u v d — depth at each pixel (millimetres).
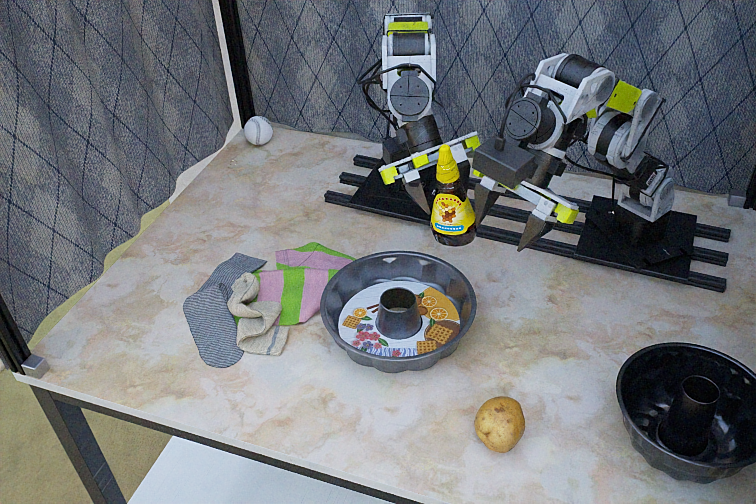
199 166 2099
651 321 1265
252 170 1684
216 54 1716
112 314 1334
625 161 1161
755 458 942
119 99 1401
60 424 1325
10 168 1177
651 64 1437
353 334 1267
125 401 1176
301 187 1623
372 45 1599
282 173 1669
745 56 1355
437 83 1618
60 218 1292
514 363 1205
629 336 1240
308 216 1539
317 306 1306
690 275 1322
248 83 1763
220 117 1746
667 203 1329
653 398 1129
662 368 1117
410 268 1362
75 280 1371
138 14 1428
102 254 1446
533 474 1044
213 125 1714
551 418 1117
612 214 1445
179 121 1624
